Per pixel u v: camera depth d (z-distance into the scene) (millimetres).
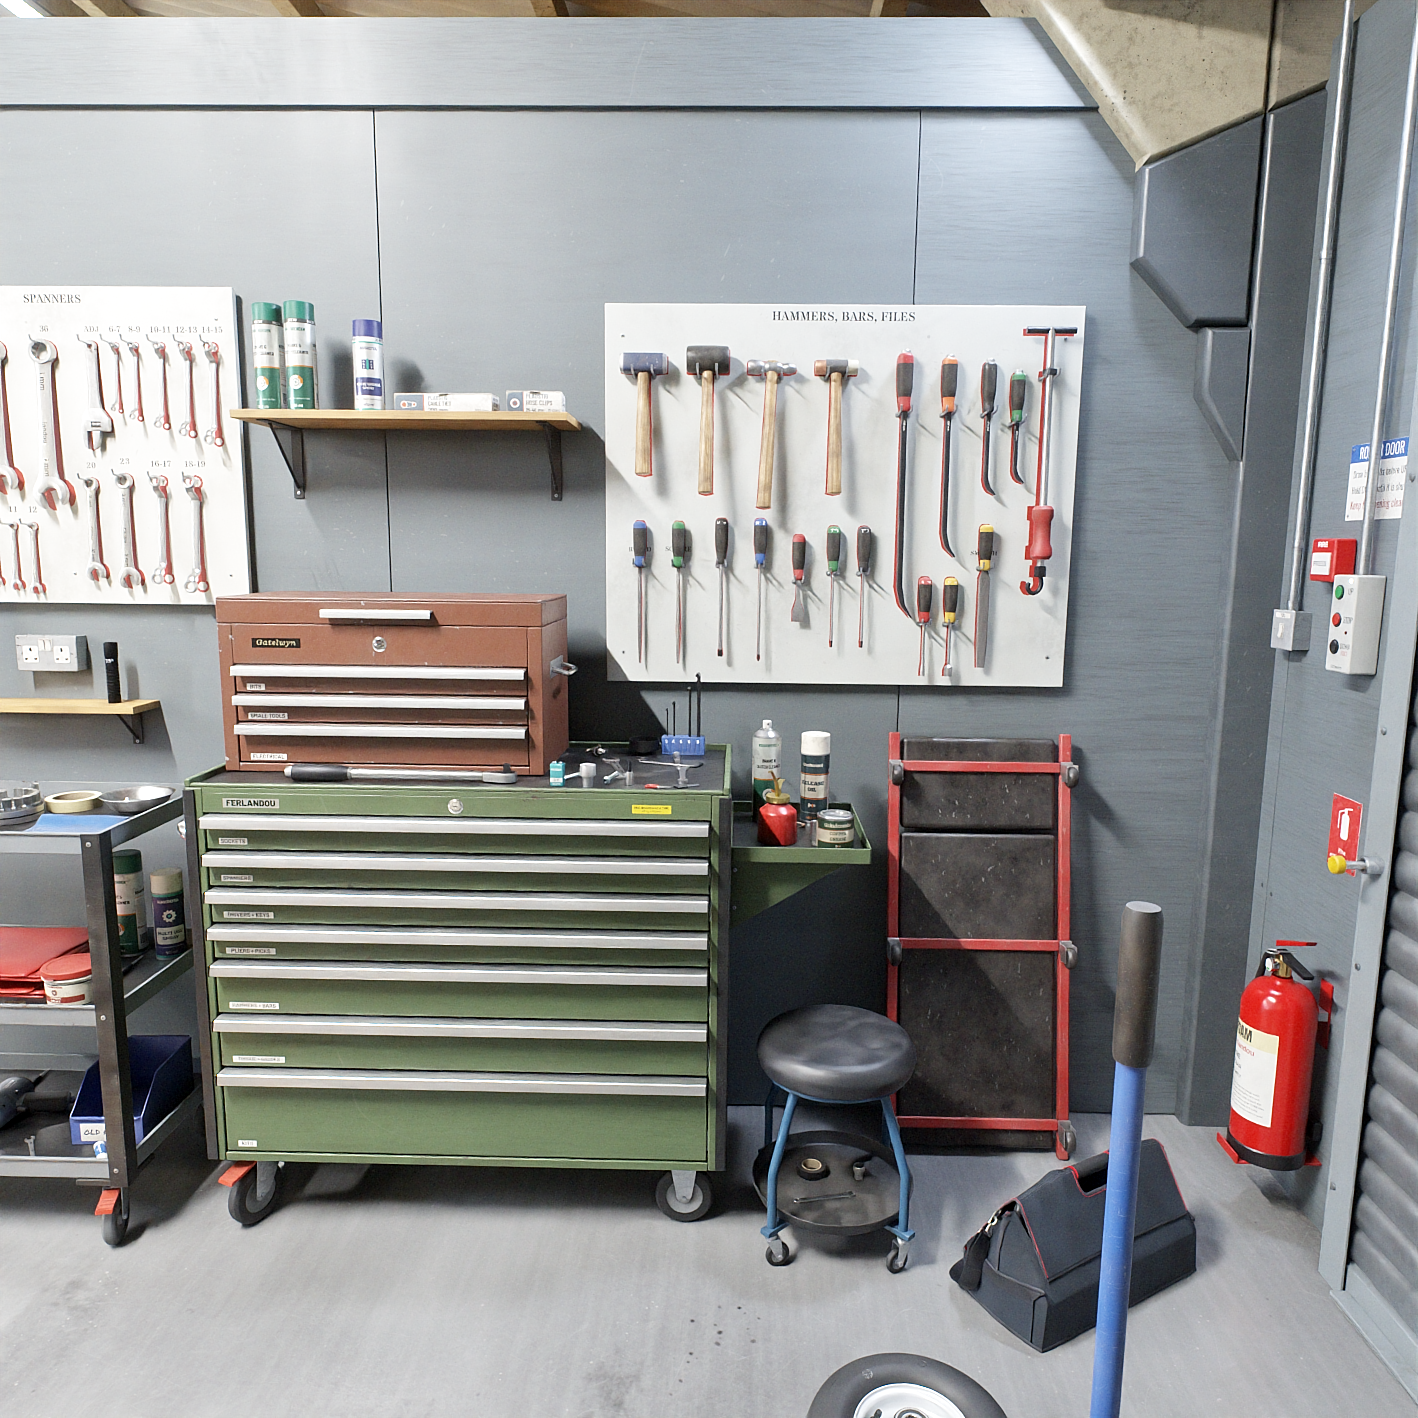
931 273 2343
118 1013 2039
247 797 2010
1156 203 2263
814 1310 1947
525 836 2012
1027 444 2366
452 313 2379
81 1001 2093
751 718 2507
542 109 2308
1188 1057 2570
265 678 2108
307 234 2360
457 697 2106
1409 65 1949
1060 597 2417
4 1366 1794
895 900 2453
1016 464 2348
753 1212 2233
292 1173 2354
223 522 2433
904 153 2306
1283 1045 2120
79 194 2357
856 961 2594
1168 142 2244
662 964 2046
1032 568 2408
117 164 2346
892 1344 1865
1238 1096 2202
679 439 2381
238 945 2059
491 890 2167
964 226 2326
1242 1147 2193
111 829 2013
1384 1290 1888
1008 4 2295
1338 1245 2000
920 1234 2167
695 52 2269
